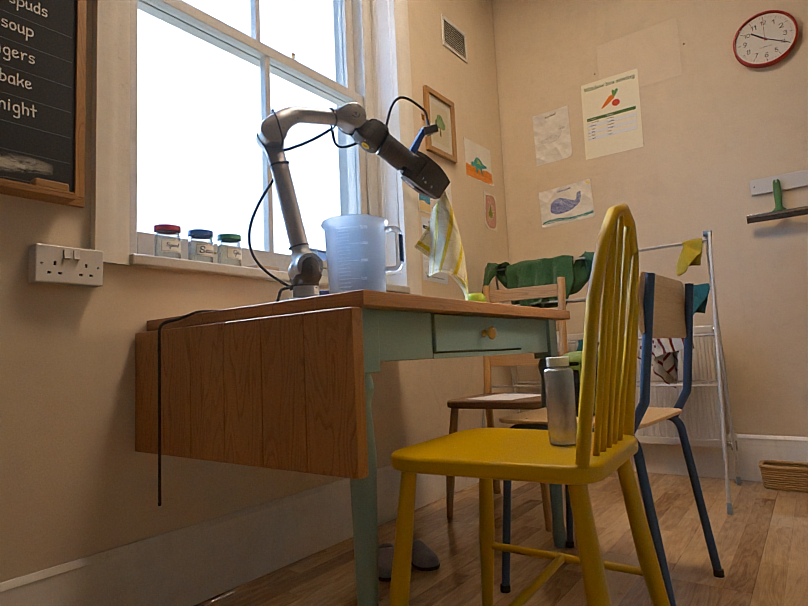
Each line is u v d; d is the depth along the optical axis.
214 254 1.799
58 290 1.284
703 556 1.621
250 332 1.136
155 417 1.334
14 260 1.219
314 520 1.813
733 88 2.602
